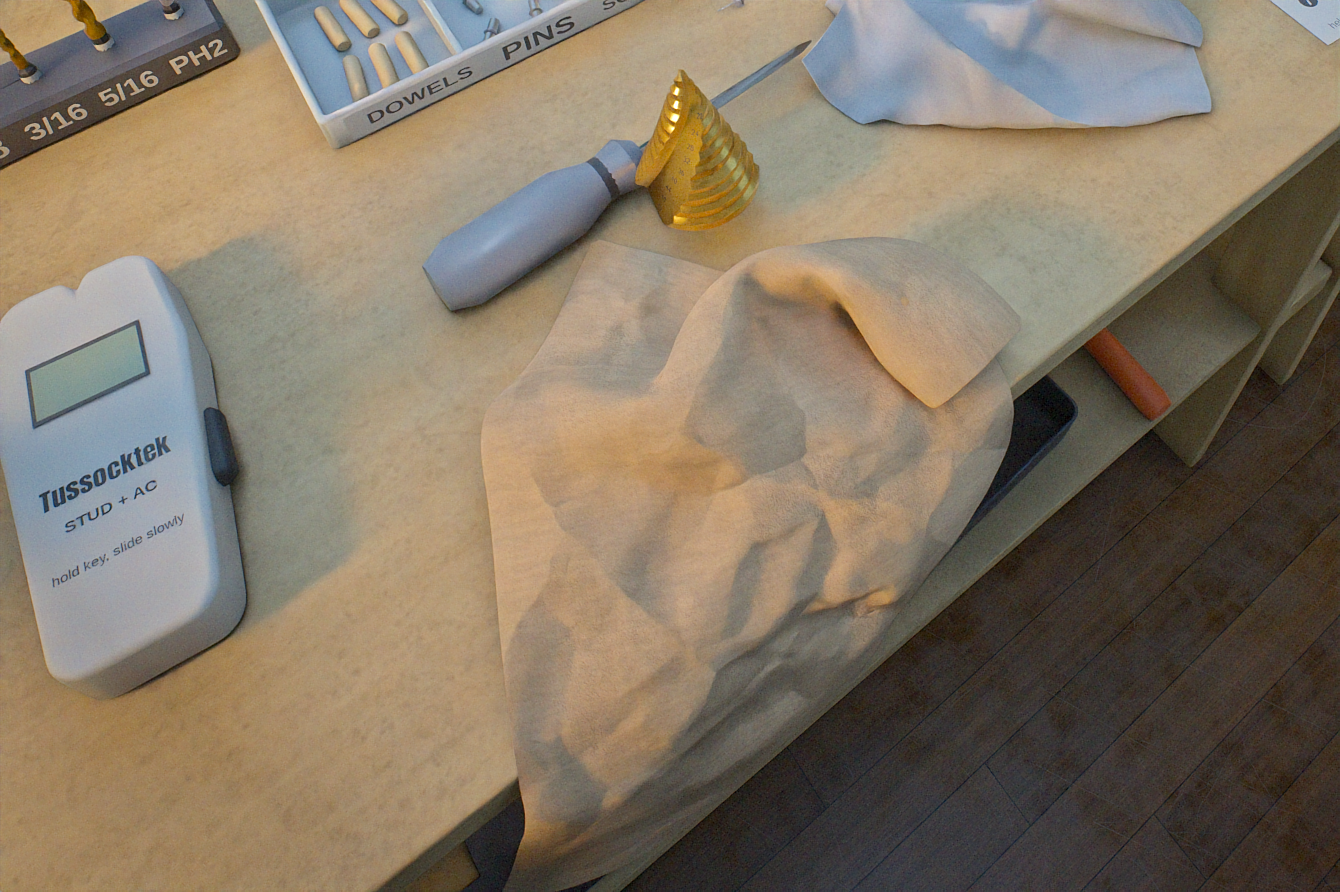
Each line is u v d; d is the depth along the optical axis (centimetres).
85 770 36.9
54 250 50.1
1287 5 58.6
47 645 36.9
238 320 47.7
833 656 44.1
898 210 50.8
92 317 44.8
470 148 53.5
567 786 37.3
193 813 36.1
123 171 52.9
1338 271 105.5
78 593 37.9
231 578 39.3
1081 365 97.5
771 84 55.8
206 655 39.1
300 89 53.3
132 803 36.3
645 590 39.6
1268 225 93.5
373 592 40.4
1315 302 110.9
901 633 83.7
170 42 54.8
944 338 42.3
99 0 60.3
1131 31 57.3
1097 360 96.4
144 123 54.7
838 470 41.4
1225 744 101.7
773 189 51.6
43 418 42.0
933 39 54.3
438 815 36.0
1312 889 94.6
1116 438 93.2
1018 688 104.9
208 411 43.0
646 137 53.7
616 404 40.4
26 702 38.3
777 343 43.3
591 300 47.4
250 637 39.5
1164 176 51.8
